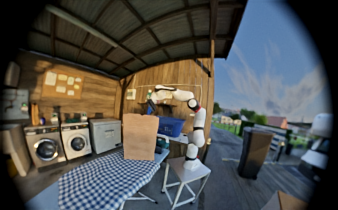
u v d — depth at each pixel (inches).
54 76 23.47
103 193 8.24
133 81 80.64
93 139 58.25
